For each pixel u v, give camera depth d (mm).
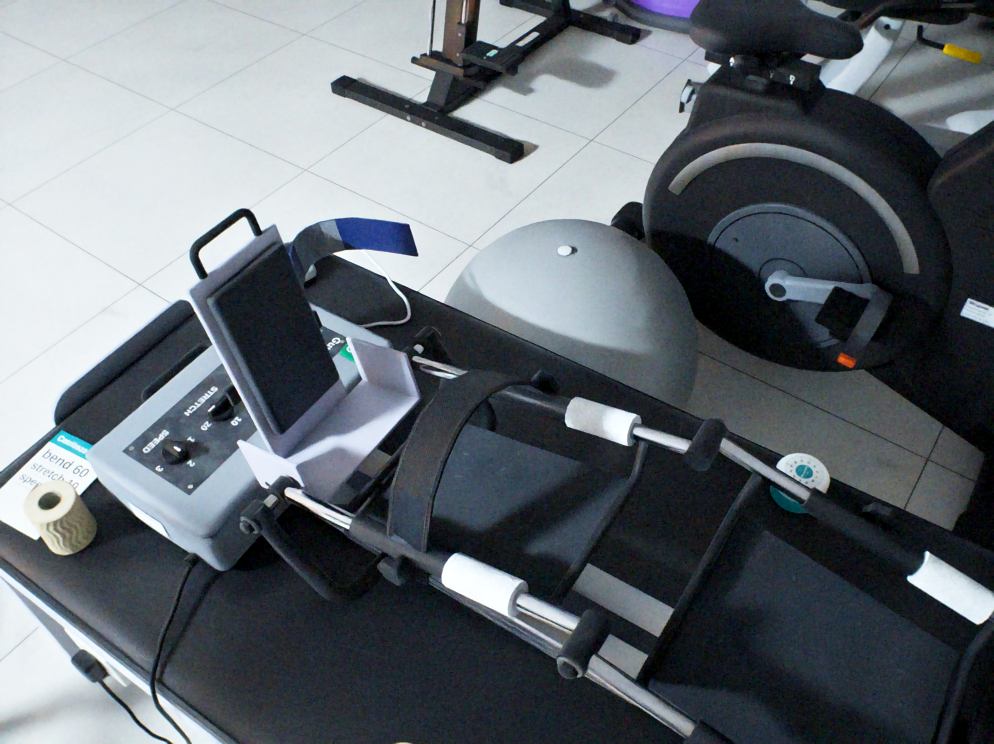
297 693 965
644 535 1099
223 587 1054
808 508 847
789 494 855
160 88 2861
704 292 1841
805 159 1506
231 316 897
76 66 2978
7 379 1991
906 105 2734
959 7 1881
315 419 1063
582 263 1480
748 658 795
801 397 1924
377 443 1022
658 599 1039
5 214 2415
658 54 2961
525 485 936
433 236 2315
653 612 969
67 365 2019
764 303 1755
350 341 1071
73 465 1176
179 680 980
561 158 2549
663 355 1486
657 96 2776
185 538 1024
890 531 1095
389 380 1079
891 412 1891
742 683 780
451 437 816
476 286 1534
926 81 2834
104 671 1156
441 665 987
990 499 1637
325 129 2672
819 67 1493
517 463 962
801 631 819
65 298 2175
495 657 993
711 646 796
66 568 1074
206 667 986
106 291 2190
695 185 1680
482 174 2500
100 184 2501
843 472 1786
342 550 1089
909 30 3076
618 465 1172
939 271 1502
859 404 1908
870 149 1449
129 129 2696
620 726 938
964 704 943
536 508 909
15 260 2278
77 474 1166
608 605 976
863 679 800
